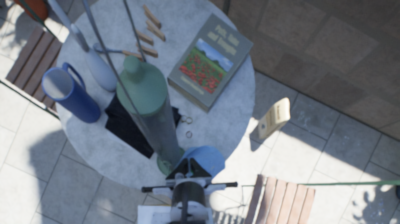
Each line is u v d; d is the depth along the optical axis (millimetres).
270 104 1113
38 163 1111
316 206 1138
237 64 370
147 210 655
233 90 400
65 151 1110
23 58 650
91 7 391
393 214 1147
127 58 119
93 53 313
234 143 404
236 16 867
